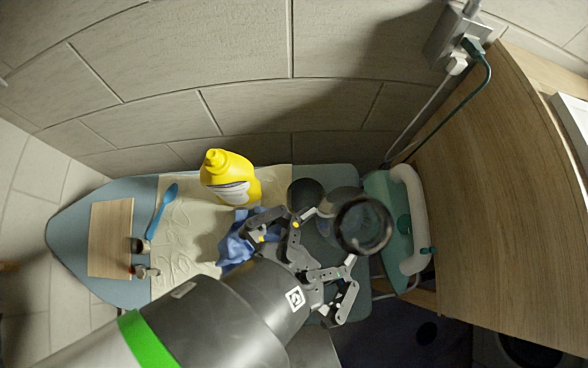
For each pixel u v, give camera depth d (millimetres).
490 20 211
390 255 386
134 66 307
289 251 188
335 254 417
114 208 447
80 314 525
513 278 234
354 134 608
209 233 433
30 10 133
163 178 477
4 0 103
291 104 473
